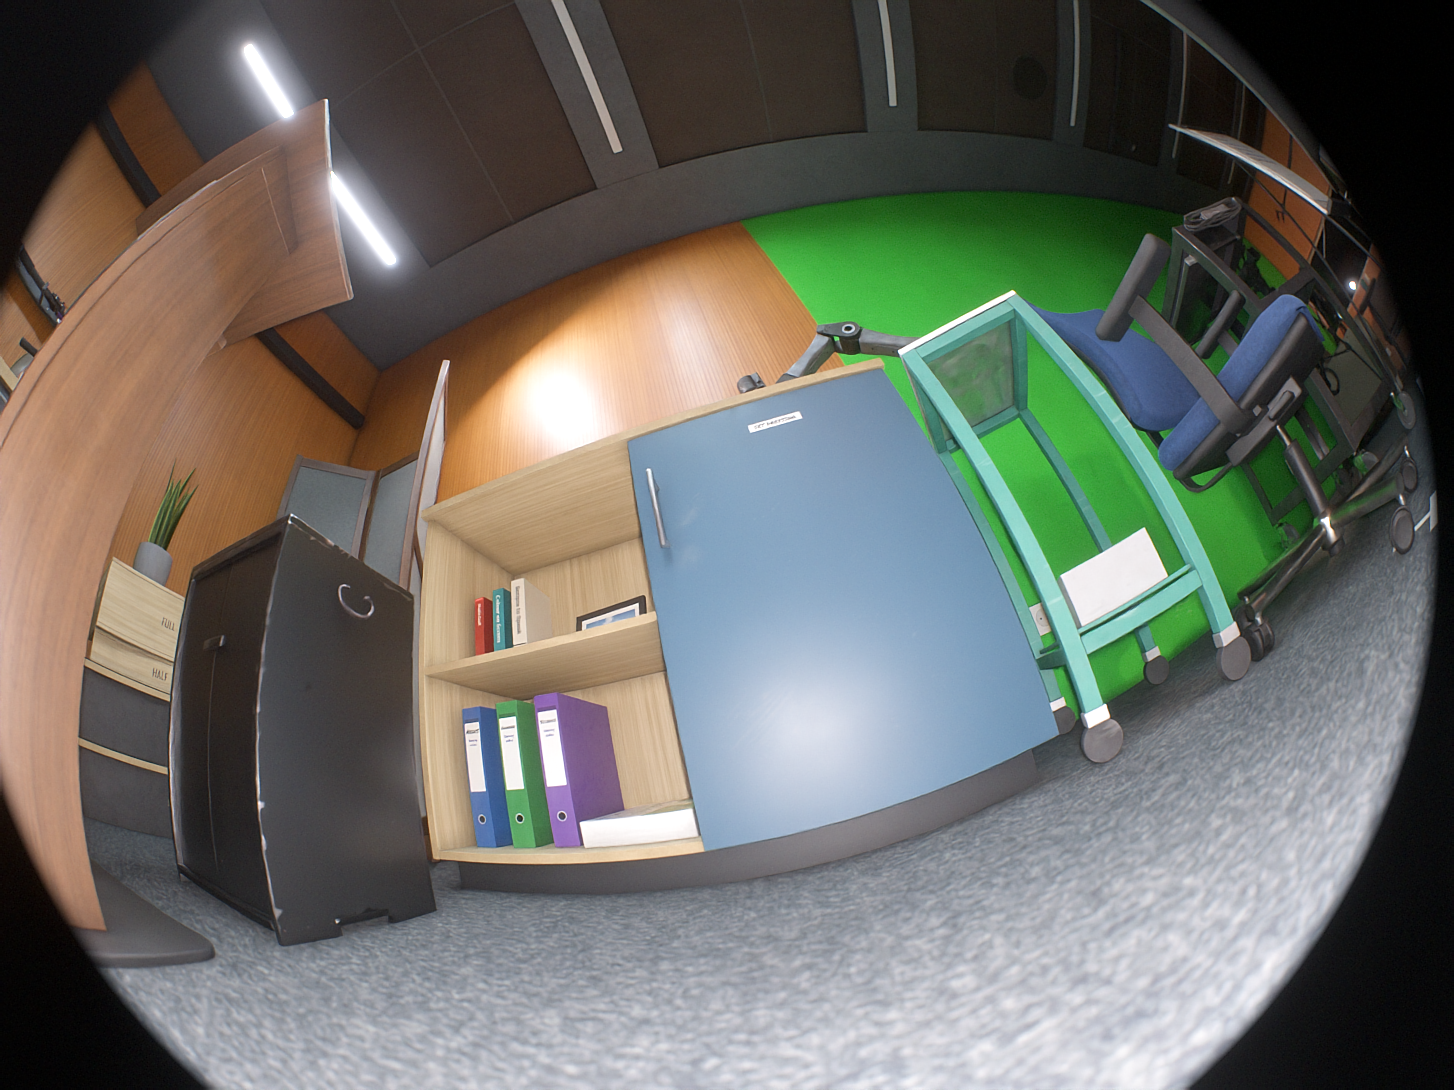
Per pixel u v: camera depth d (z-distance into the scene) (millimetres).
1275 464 798
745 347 1633
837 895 412
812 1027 162
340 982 174
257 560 457
